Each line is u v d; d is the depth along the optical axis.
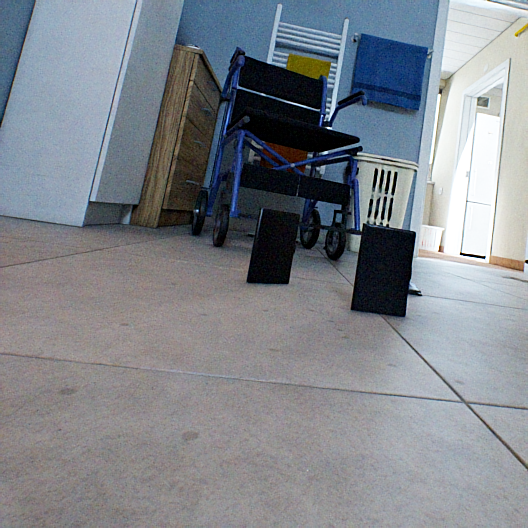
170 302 0.529
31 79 1.307
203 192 1.648
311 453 0.237
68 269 0.631
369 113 2.656
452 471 0.241
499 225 3.598
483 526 0.198
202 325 0.451
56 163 1.289
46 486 0.179
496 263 3.522
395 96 2.592
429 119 2.699
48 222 1.269
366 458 0.240
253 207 2.479
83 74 1.333
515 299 1.174
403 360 0.439
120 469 0.197
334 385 0.342
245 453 0.226
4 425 0.217
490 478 0.240
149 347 0.361
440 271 1.794
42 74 1.314
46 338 0.345
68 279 0.566
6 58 1.258
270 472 0.213
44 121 1.299
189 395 0.284
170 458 0.212
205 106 2.079
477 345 0.557
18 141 1.281
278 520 0.181
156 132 1.735
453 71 5.331
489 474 0.244
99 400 0.258
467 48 4.647
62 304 0.447
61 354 0.317
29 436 0.212
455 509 0.207
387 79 2.598
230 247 1.386
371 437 0.266
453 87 5.325
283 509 0.188
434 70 2.745
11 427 0.217
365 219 2.231
